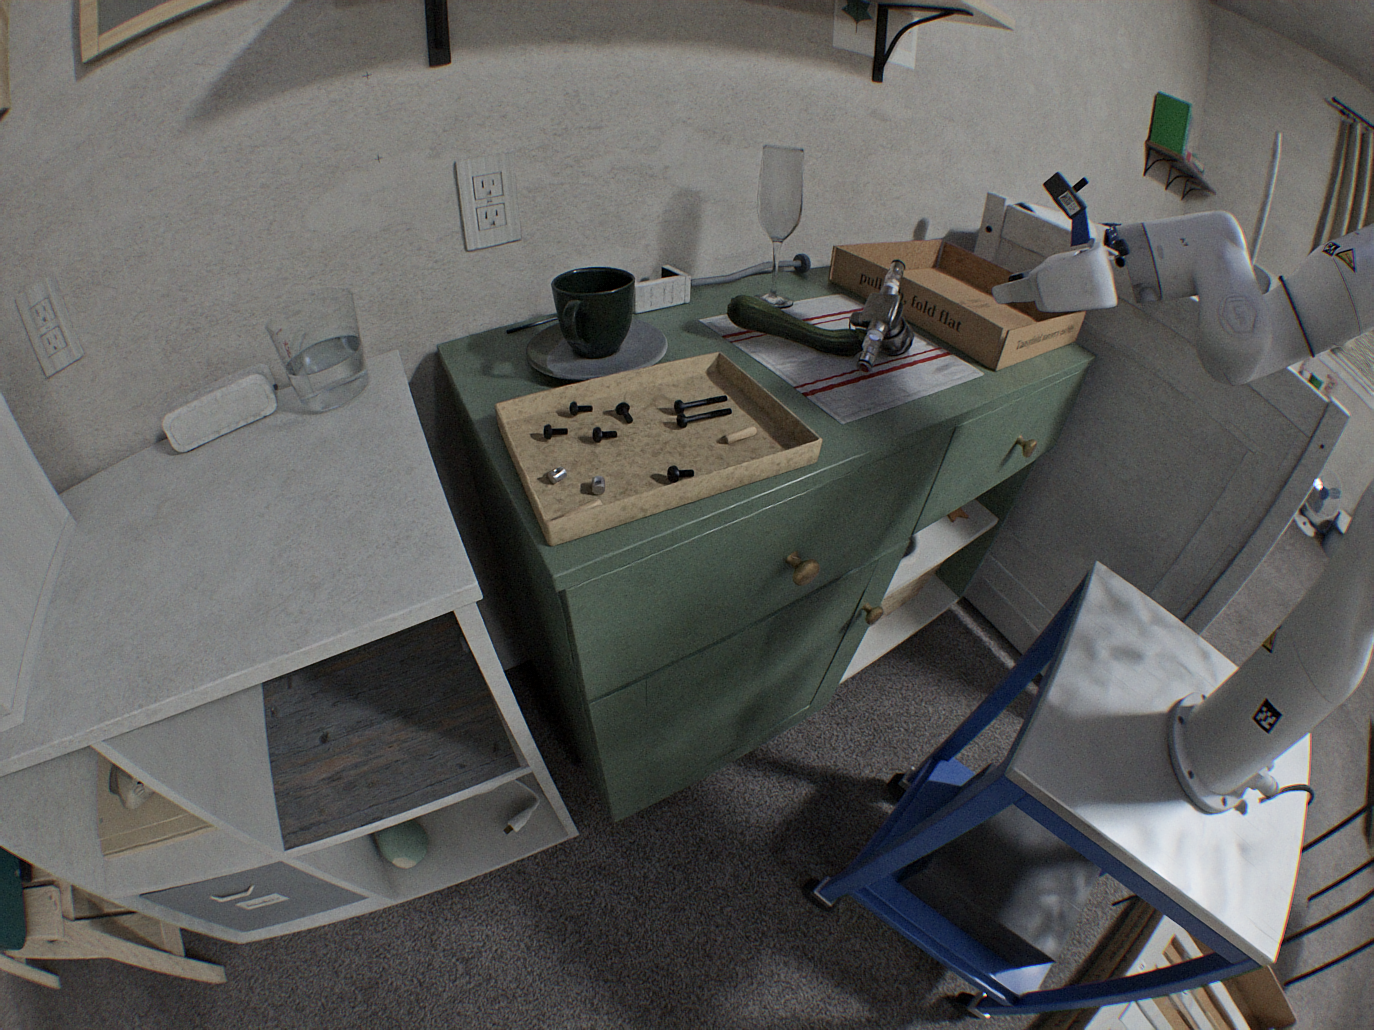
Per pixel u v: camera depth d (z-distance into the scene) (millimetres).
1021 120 840
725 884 809
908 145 776
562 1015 632
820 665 789
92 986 393
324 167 444
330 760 591
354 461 445
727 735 783
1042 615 985
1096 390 741
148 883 404
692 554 433
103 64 209
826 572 584
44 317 326
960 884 520
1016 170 937
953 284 832
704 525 413
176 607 320
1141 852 244
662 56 528
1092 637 392
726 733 773
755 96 615
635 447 464
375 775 584
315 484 423
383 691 672
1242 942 146
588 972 693
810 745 1001
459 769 600
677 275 684
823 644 733
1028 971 468
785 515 467
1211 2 698
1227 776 235
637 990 670
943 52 660
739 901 785
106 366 413
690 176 662
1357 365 947
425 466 438
